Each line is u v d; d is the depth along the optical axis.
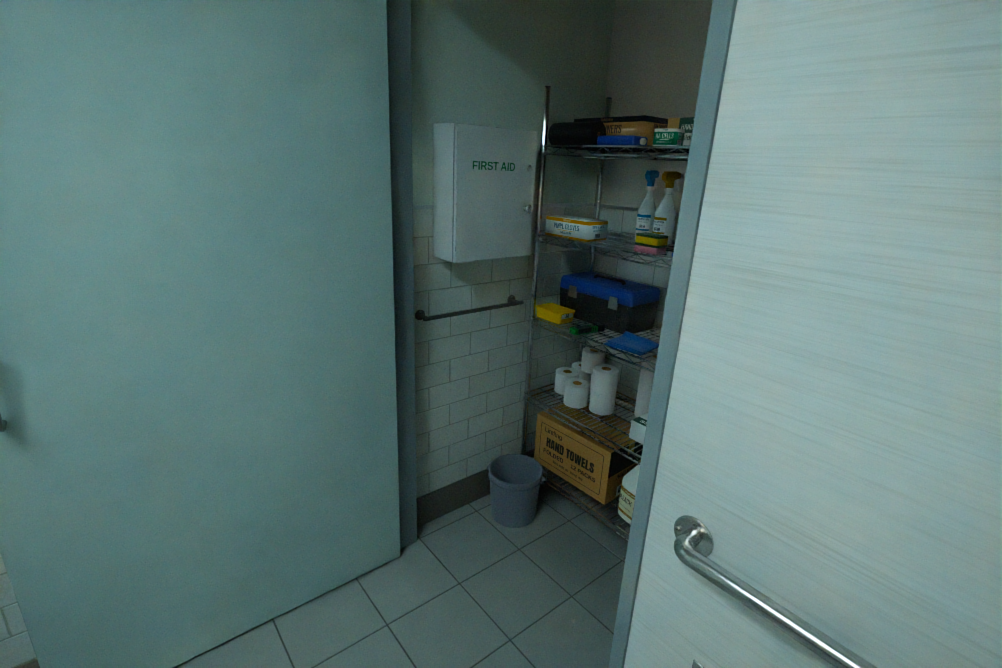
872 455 0.686
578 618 1.811
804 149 0.686
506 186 1.819
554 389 2.417
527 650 1.682
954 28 0.553
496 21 1.783
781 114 0.701
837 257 0.678
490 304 2.133
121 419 1.282
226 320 1.374
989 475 0.595
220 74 1.212
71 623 1.340
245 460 1.517
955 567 0.636
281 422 1.556
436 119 1.742
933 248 0.599
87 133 1.091
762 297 0.764
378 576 1.948
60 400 1.192
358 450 1.765
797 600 0.803
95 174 1.118
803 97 0.676
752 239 0.760
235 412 1.459
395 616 1.782
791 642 0.823
